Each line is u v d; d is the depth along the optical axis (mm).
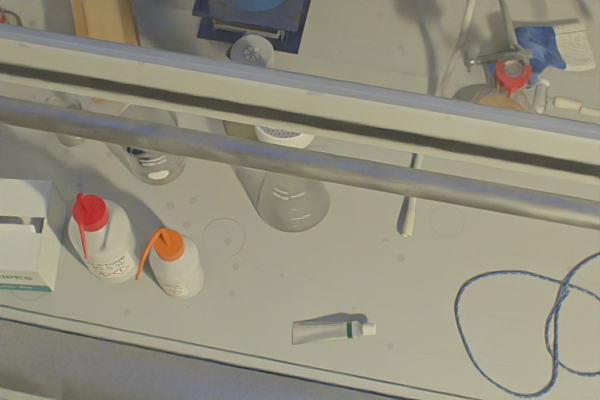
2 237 1388
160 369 1382
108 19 1523
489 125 601
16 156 1525
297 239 1467
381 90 609
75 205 1307
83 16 1529
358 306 1429
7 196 1410
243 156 610
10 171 1517
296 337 1413
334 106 618
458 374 1392
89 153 1524
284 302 1434
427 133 625
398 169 604
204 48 1582
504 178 1492
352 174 604
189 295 1428
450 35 1579
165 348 1408
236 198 1492
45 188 1412
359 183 606
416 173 602
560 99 1388
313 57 1572
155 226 1480
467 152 637
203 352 1405
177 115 1542
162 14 1606
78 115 621
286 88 612
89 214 1302
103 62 626
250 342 1415
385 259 1453
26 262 1375
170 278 1360
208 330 1423
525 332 1410
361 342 1411
